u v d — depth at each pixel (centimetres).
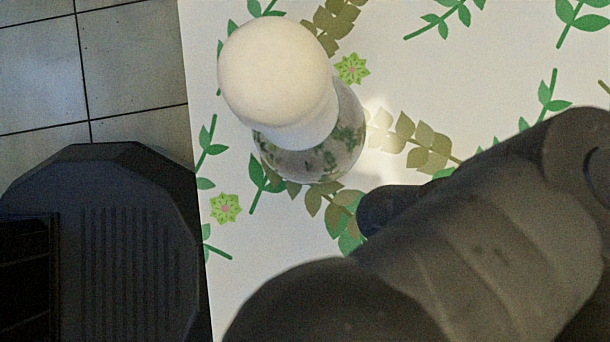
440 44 36.7
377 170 36.7
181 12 38.8
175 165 96.8
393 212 11.5
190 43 38.6
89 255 89.6
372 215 11.8
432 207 5.3
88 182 90.4
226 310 37.3
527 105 35.8
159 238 88.5
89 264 89.6
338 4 37.6
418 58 36.8
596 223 5.3
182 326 87.3
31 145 119.6
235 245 37.4
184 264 87.8
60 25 120.4
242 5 38.3
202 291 88.2
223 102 38.1
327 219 36.8
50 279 88.3
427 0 36.9
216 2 38.5
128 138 117.3
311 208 37.0
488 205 5.0
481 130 36.1
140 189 89.3
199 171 38.0
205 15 38.6
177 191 90.8
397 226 5.3
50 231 88.8
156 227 88.5
